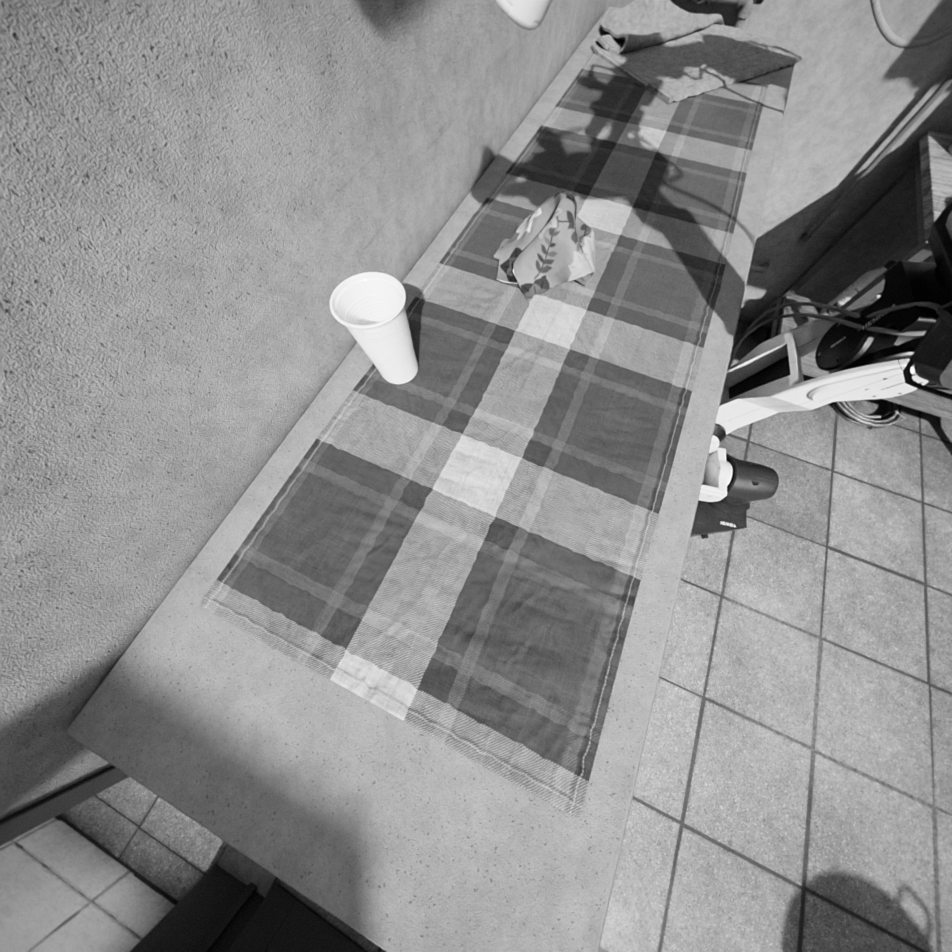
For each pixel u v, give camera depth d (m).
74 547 0.217
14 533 0.188
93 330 0.186
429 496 0.316
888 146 1.036
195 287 0.223
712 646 1.197
